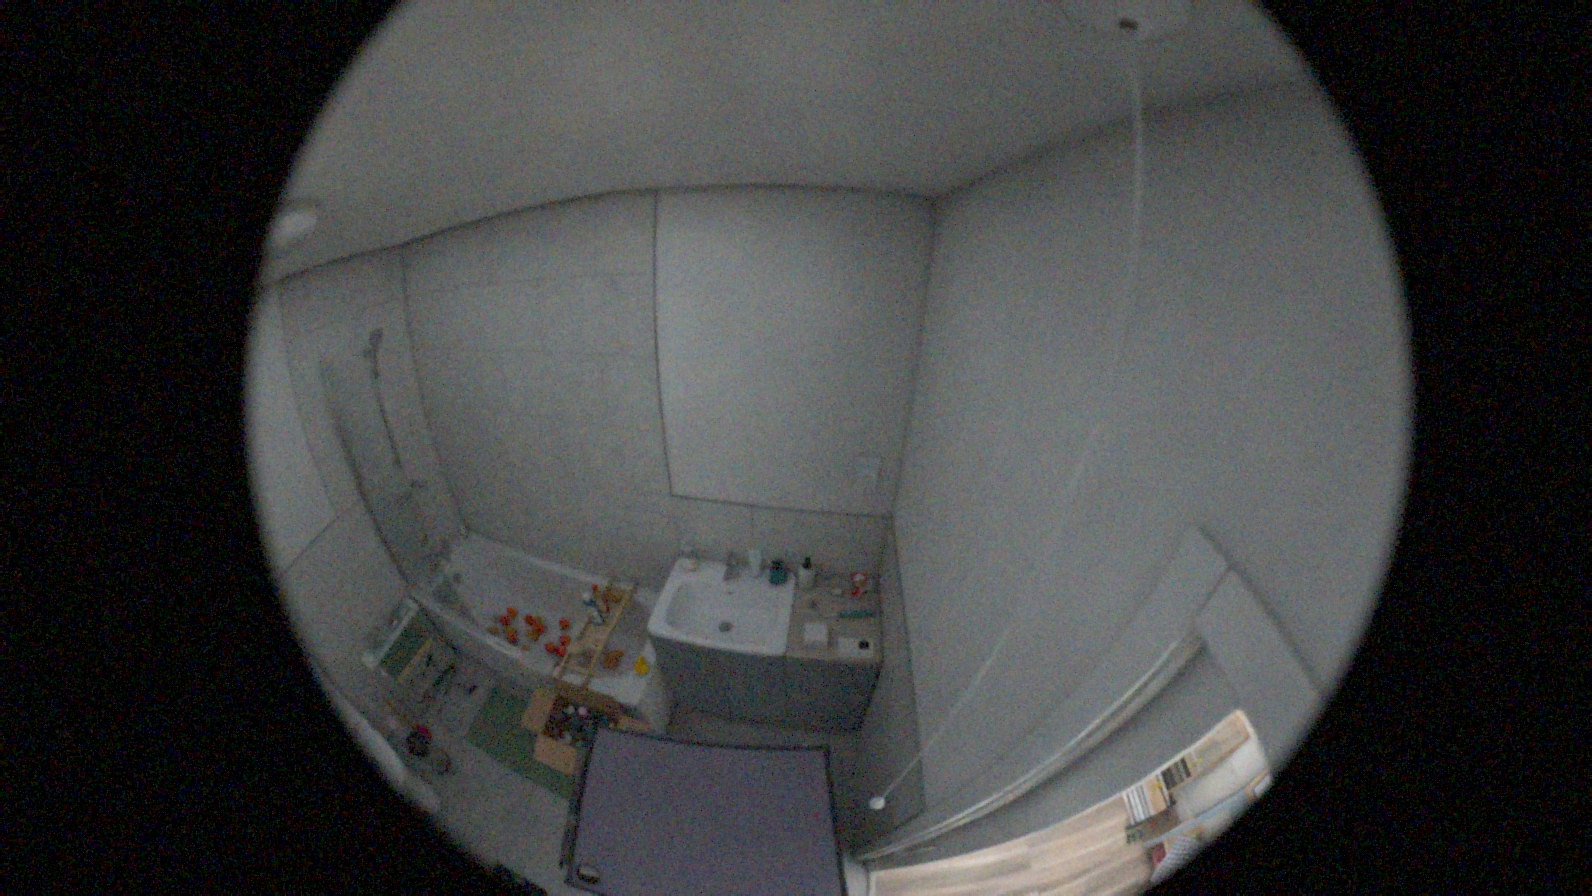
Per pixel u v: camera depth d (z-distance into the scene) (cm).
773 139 60.4
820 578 169.5
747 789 65.8
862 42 24.5
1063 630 34.7
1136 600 24.8
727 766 71.6
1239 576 14.0
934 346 114.0
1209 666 16.1
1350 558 5.5
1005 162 57.6
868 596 160.7
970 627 61.5
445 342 138.5
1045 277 48.7
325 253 51.0
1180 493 22.6
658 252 125.4
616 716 116.5
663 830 48.9
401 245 117.4
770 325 133.8
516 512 173.6
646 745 72.2
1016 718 37.6
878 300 129.4
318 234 30.5
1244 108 11.2
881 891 72.4
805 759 76.5
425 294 129.2
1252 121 11.0
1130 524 28.3
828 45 25.5
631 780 60.5
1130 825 69.2
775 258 125.6
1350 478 6.9
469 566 170.7
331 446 80.3
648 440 150.8
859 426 145.9
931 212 118.0
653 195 117.1
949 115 40.4
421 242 119.0
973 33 20.1
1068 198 40.8
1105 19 10.2
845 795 126.3
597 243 123.1
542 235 121.4
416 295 129.2
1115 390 33.1
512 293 129.8
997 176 64.5
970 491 73.8
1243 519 15.5
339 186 19.4
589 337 136.1
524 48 16.7
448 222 101.3
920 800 55.7
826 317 132.1
